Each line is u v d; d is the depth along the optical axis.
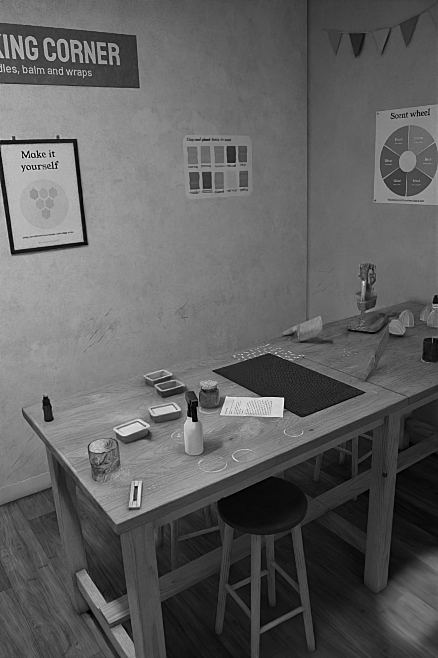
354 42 3.029
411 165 2.910
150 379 2.018
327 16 3.161
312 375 2.068
